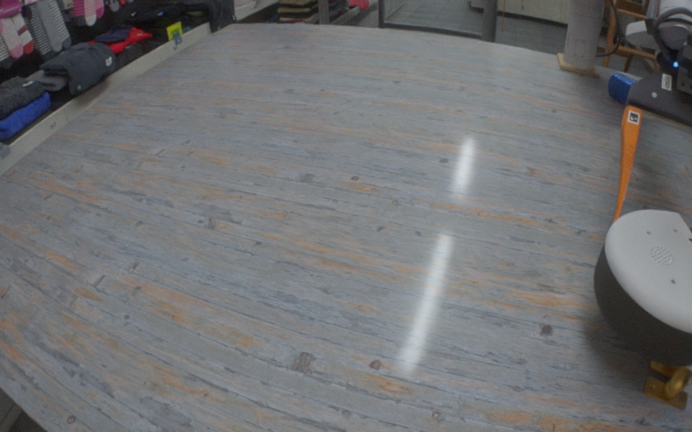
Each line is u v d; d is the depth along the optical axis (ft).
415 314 1.460
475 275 1.579
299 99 2.805
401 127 2.455
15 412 3.484
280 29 4.233
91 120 2.868
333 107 2.686
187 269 1.665
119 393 1.226
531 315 1.414
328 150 2.290
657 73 1.171
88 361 1.316
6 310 1.478
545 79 3.059
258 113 2.679
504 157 2.188
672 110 1.140
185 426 1.151
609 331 1.316
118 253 1.747
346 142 2.345
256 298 1.545
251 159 2.261
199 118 2.690
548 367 1.245
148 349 1.369
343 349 1.367
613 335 1.300
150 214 1.947
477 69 3.175
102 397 1.208
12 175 2.364
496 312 1.439
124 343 1.385
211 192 2.054
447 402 1.194
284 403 1.220
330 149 2.297
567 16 13.742
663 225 1.153
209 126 2.590
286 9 8.558
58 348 1.349
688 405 1.015
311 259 1.686
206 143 2.426
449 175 2.075
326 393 1.244
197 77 3.293
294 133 2.450
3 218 1.995
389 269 1.628
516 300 1.472
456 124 2.471
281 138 2.414
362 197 1.969
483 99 2.740
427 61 3.305
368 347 1.368
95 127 2.761
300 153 2.280
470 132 2.395
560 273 1.552
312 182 2.074
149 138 2.537
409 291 1.541
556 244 1.675
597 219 1.779
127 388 1.243
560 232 1.729
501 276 1.566
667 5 1.139
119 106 3.005
